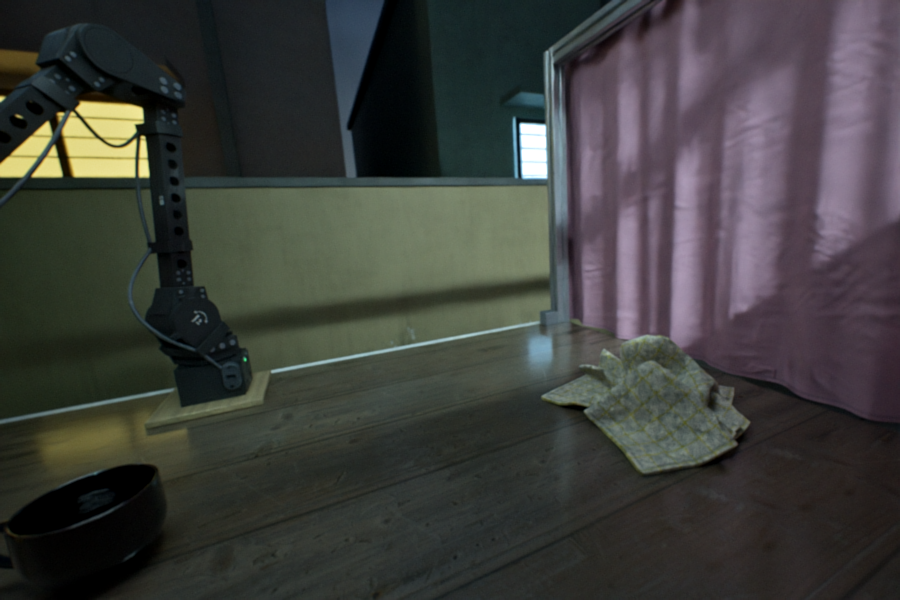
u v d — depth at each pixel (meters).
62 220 1.768
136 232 1.885
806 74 0.560
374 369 0.829
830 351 0.570
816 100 0.545
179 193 0.643
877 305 0.512
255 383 0.754
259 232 2.105
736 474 0.438
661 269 0.835
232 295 2.095
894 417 0.523
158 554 0.369
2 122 0.456
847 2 0.499
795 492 0.405
